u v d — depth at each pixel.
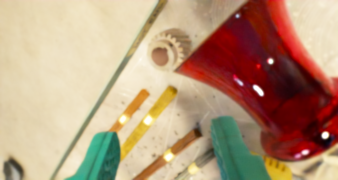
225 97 0.332
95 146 0.120
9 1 1.554
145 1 1.194
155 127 0.399
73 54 1.504
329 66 0.269
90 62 1.475
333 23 0.252
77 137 0.461
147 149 0.425
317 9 0.253
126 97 0.399
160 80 0.362
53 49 1.554
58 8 1.416
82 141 0.485
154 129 0.402
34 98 1.821
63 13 1.416
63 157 0.488
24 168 2.302
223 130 0.117
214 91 0.335
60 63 1.576
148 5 1.196
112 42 1.359
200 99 0.348
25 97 1.863
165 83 0.360
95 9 1.321
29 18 1.538
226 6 0.288
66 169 0.546
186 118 0.369
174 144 0.389
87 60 1.478
